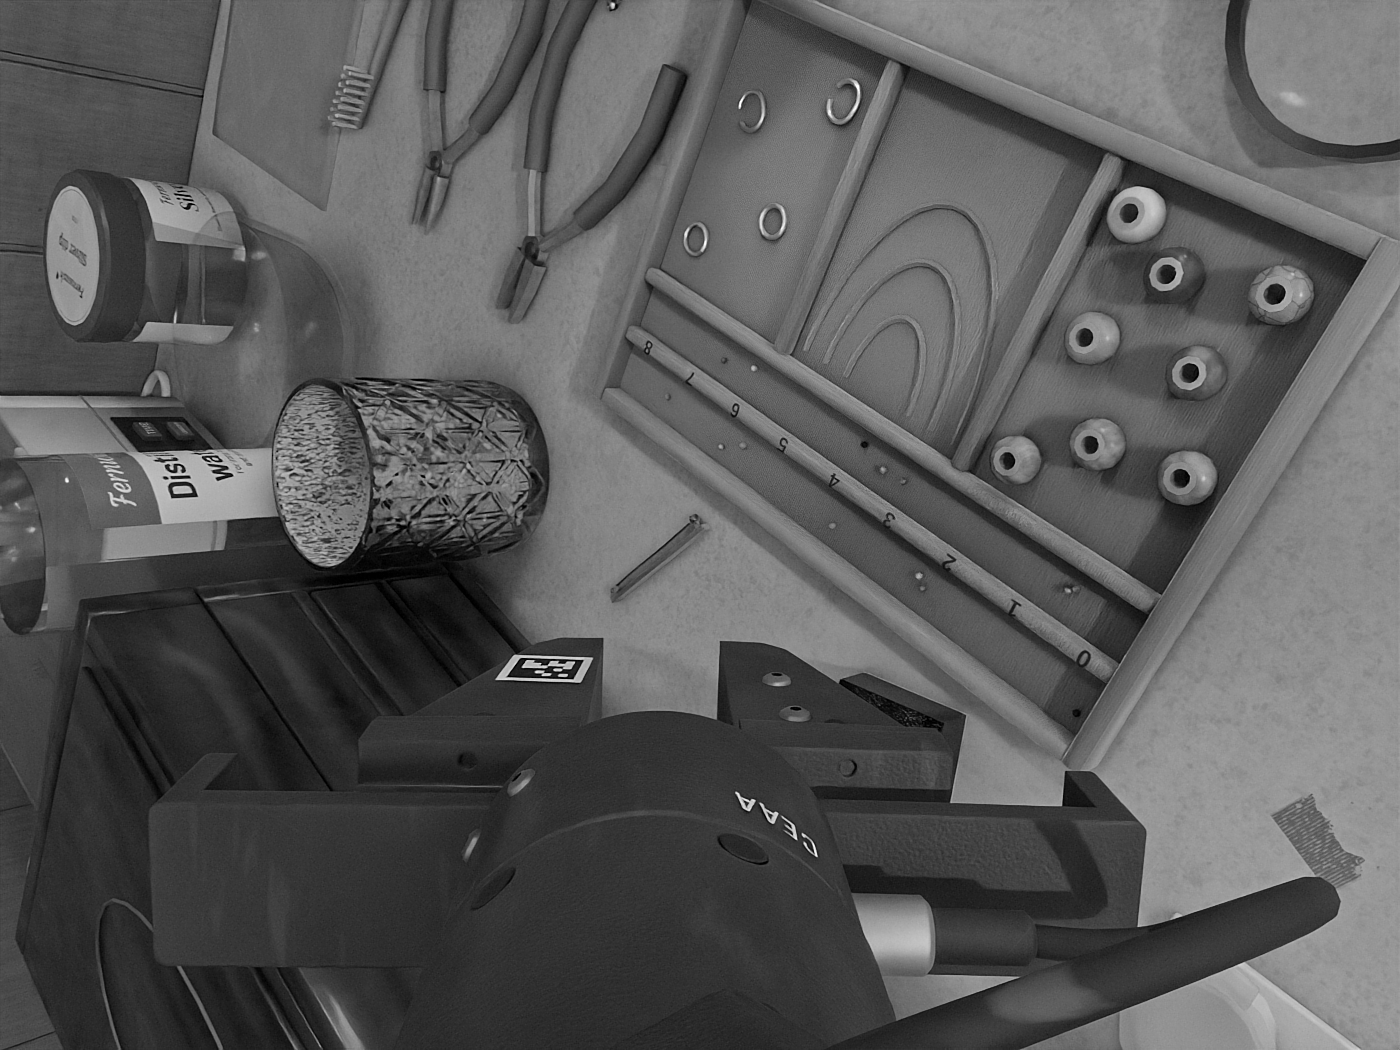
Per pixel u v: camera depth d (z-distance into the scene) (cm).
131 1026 39.2
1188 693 30.9
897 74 34.3
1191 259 28.9
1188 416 29.9
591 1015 10.2
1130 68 30.8
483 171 49.0
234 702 39.0
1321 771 28.9
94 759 39.6
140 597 41.5
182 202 60.0
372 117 54.0
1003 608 33.1
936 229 34.3
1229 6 28.2
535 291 47.1
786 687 24.3
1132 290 30.6
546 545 48.2
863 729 20.2
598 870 12.8
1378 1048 28.6
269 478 47.9
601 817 14.3
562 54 44.4
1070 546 31.6
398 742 18.8
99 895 40.2
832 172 36.6
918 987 37.4
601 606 46.2
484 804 18.0
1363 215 27.4
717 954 11.2
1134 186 30.4
